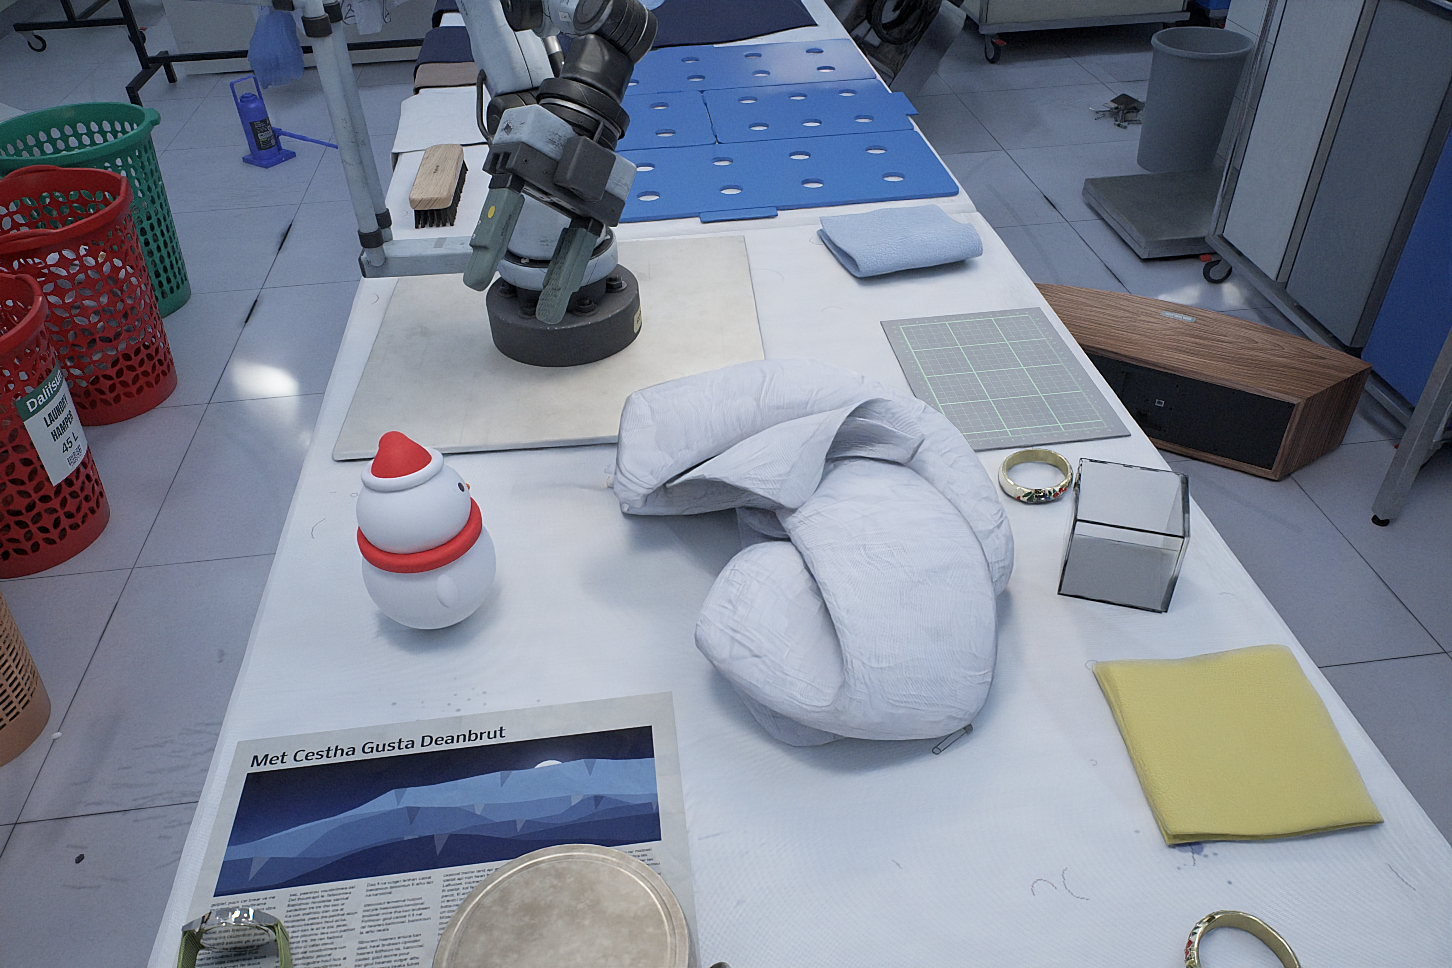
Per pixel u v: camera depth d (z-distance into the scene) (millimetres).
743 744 721
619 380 1059
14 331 1913
